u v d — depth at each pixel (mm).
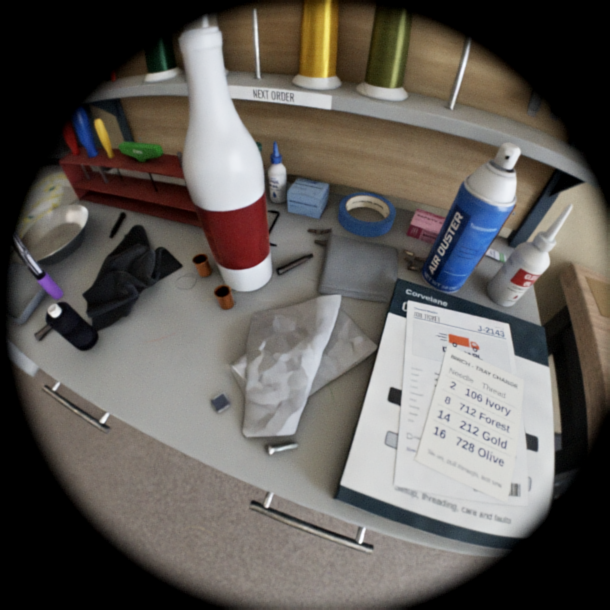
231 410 285
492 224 290
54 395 390
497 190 265
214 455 258
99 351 316
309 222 476
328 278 391
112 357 313
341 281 389
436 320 339
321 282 386
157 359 315
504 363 307
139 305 359
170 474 984
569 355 454
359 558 852
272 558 844
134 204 488
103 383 293
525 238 441
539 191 381
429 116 293
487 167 269
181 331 339
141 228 437
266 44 350
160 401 286
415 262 427
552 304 573
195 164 234
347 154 450
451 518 216
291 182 573
